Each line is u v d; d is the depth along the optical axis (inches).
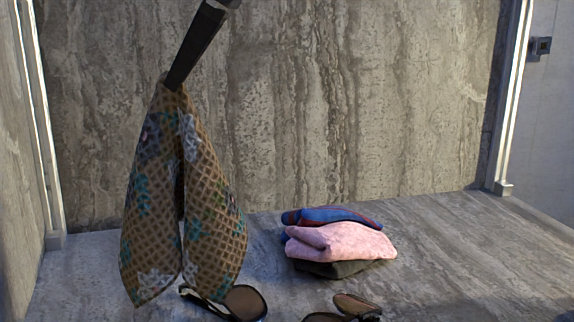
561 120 65.48
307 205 42.06
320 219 34.23
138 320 27.86
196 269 22.40
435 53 40.80
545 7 58.81
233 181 39.51
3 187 25.98
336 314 25.89
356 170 42.28
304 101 39.00
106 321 27.76
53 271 32.49
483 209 42.04
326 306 29.18
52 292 30.30
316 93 39.07
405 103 41.51
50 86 33.72
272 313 28.52
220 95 37.04
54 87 33.80
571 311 28.96
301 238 32.06
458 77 42.10
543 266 33.58
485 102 43.64
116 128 35.76
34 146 33.54
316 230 31.83
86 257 34.18
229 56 36.31
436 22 39.95
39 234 33.48
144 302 22.45
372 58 39.43
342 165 41.75
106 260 33.83
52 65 33.34
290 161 40.32
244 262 33.67
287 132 39.44
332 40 38.06
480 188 46.38
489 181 45.99
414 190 44.56
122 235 22.69
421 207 42.29
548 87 63.14
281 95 38.33
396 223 39.40
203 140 21.44
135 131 36.19
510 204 43.05
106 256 34.32
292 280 31.68
